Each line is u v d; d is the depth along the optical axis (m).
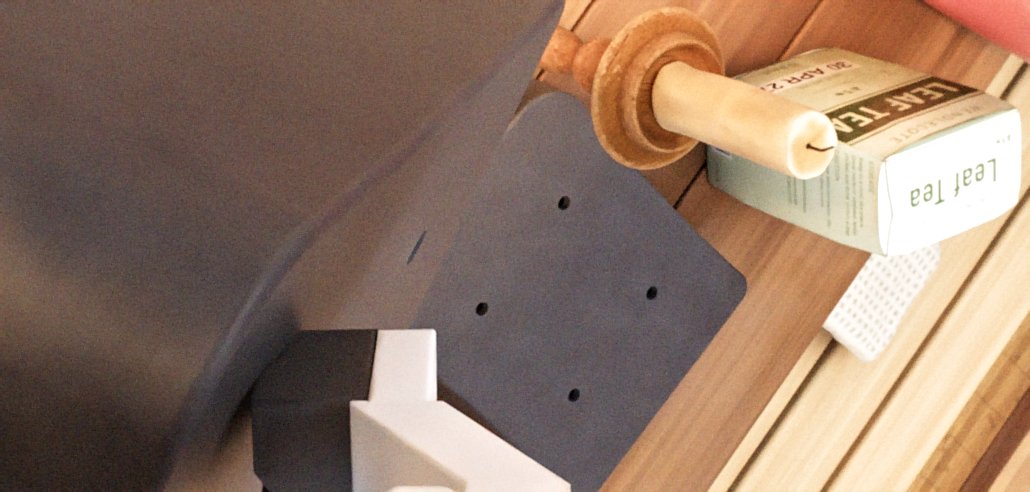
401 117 0.211
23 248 0.169
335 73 0.214
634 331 0.699
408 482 0.175
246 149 0.186
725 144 0.522
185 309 0.168
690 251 0.703
